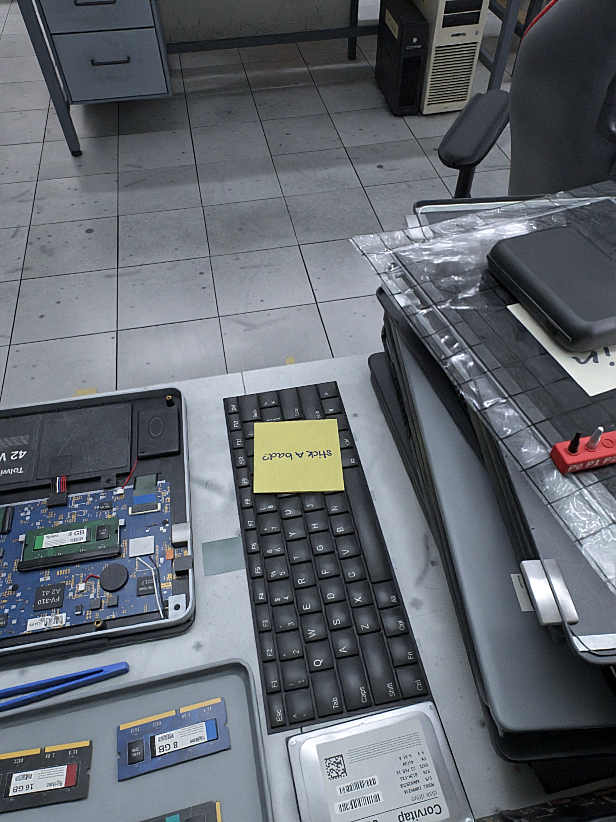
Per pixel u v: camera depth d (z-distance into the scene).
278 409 0.543
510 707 0.301
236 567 0.450
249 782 0.361
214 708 0.384
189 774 0.365
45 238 1.998
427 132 2.420
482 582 0.342
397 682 0.397
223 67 2.851
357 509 0.476
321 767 0.360
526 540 0.308
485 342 0.368
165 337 1.688
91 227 2.036
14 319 1.748
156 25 2.098
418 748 0.365
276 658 0.408
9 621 0.418
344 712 0.386
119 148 2.376
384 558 0.449
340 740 0.369
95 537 0.453
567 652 0.318
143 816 0.352
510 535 0.325
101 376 1.596
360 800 0.349
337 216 2.057
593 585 0.278
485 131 1.073
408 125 2.461
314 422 0.532
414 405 0.432
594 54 0.605
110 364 1.624
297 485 0.489
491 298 0.396
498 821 0.338
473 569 0.347
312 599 0.430
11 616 0.420
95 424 0.522
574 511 0.303
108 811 0.354
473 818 0.345
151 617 0.419
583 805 0.338
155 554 0.447
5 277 1.869
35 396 1.554
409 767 0.359
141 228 2.028
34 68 2.861
